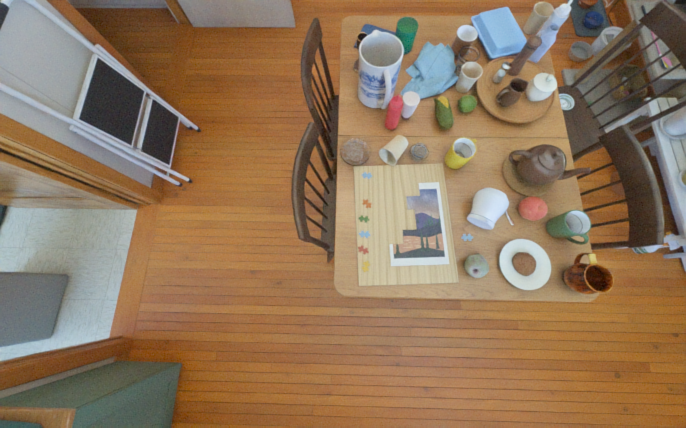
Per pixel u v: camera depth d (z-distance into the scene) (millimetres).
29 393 1044
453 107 1121
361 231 986
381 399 1513
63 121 1215
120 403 1096
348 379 1541
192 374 1558
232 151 1915
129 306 1655
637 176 927
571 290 932
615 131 966
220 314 1639
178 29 2195
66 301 1671
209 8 2036
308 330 1609
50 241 1768
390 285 945
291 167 1877
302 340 1596
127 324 1629
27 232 1786
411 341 1586
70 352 1261
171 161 1760
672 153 1433
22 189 1469
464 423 1479
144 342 1605
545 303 1629
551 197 1017
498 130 1091
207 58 2123
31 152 1119
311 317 1628
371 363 1560
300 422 1491
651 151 1835
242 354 1582
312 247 1734
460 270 954
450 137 1087
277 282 1682
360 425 1483
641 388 1509
